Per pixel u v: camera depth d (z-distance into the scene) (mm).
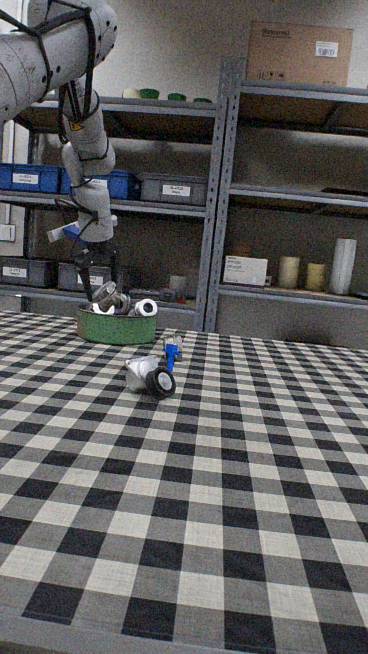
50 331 1338
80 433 645
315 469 603
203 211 1736
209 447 642
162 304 1814
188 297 2033
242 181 2185
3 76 441
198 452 623
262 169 2165
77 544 403
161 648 310
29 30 457
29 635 317
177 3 2079
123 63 2153
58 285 1871
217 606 346
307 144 2123
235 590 365
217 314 2308
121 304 1388
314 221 2179
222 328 2317
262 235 2218
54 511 450
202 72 2120
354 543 444
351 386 1053
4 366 934
